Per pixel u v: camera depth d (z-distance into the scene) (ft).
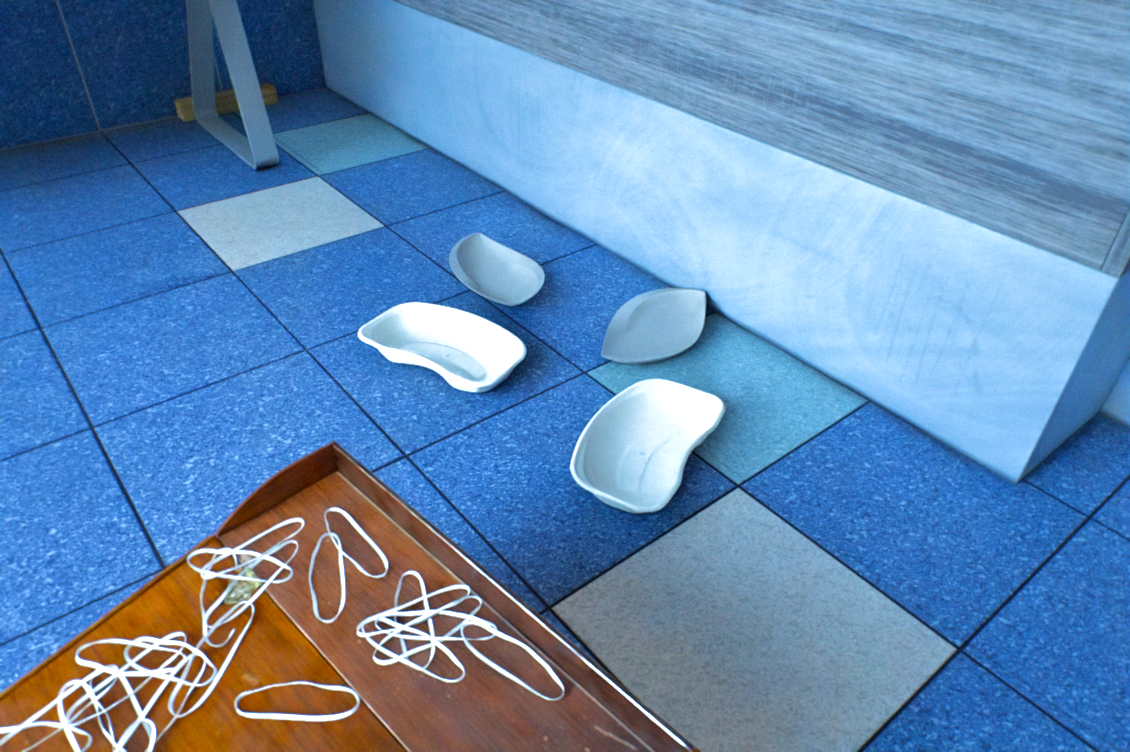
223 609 2.097
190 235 5.059
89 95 6.279
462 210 5.447
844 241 3.638
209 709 1.909
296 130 6.573
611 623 2.815
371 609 2.083
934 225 3.272
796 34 3.452
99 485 3.290
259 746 1.832
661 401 3.752
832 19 3.298
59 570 2.940
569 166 5.018
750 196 3.970
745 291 4.233
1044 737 2.516
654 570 3.009
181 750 1.847
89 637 2.087
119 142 6.269
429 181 5.819
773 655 2.728
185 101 6.627
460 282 4.682
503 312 4.432
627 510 3.195
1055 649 2.775
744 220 4.058
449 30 5.507
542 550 3.073
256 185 5.689
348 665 1.951
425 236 5.126
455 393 3.837
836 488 3.384
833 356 3.931
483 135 5.658
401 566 2.198
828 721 2.540
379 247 4.993
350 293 4.547
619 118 4.502
